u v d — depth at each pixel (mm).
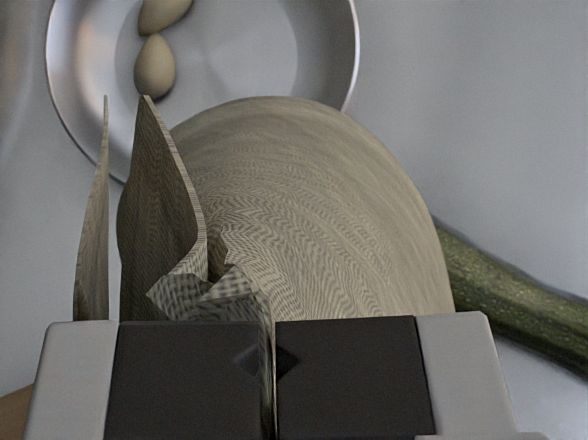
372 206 261
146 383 95
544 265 570
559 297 546
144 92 564
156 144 173
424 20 581
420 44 580
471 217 573
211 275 143
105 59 574
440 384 95
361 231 216
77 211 576
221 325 102
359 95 578
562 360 546
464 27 580
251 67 573
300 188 217
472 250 543
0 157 579
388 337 100
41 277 574
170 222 161
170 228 162
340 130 373
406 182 395
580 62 578
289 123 351
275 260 129
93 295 212
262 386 99
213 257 136
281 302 120
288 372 97
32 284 573
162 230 168
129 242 190
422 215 377
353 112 578
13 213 576
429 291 267
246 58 574
